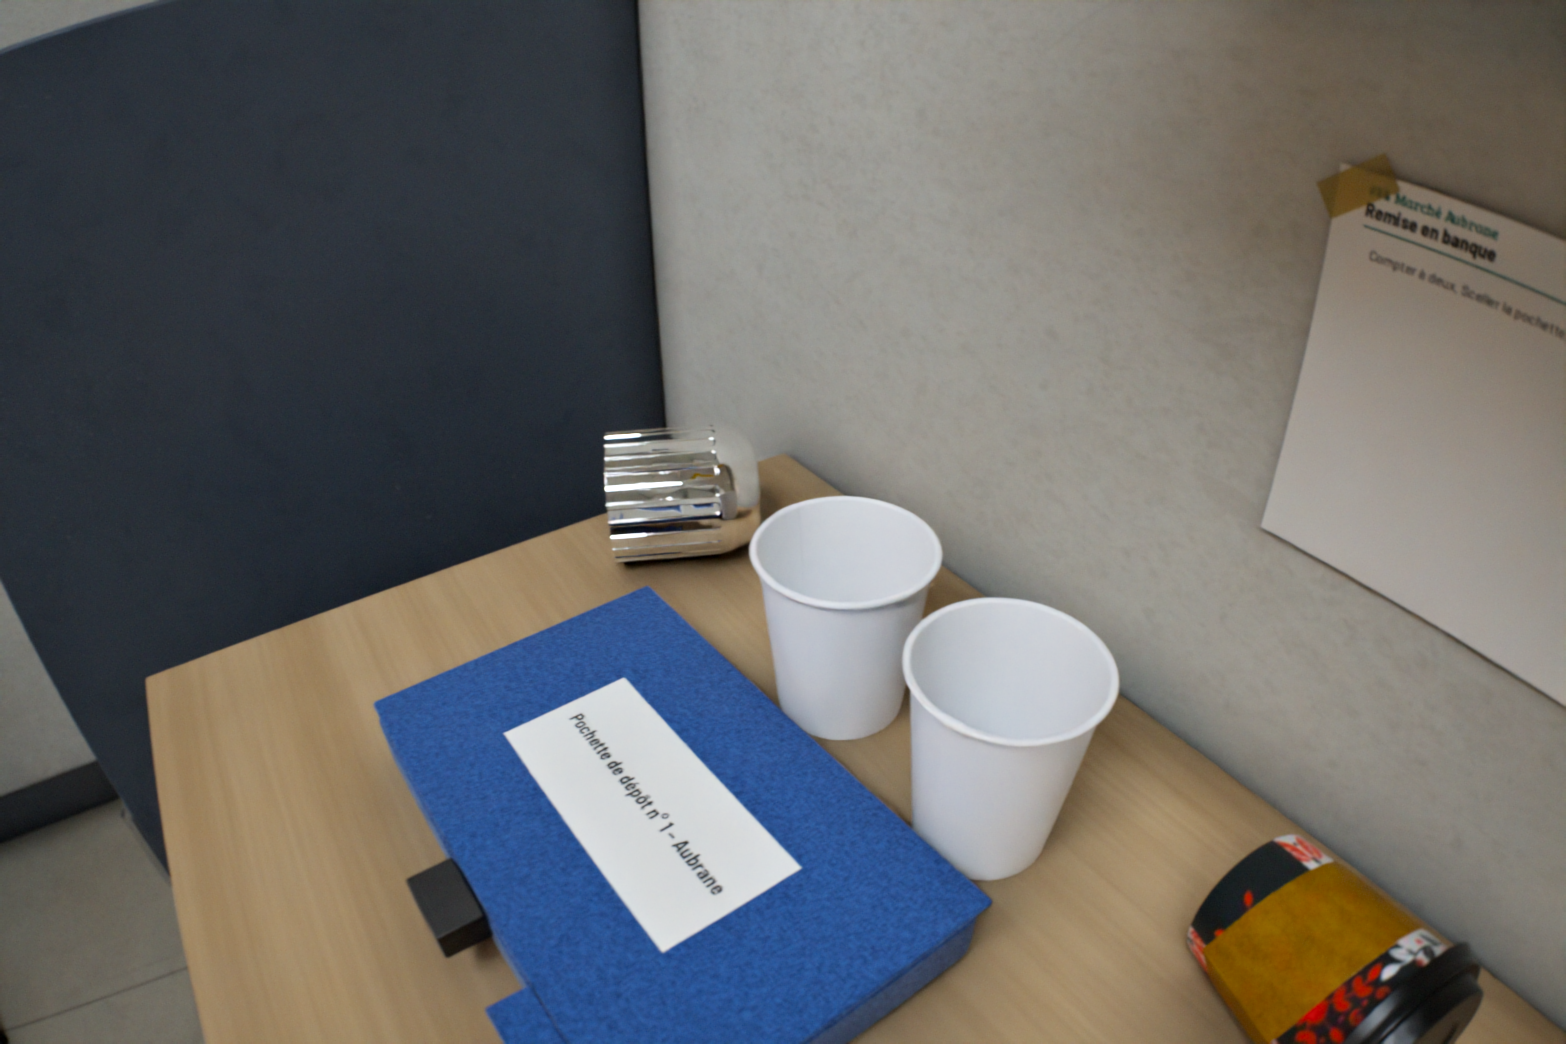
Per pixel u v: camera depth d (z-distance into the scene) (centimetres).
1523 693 27.1
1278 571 35.7
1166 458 39.0
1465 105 22.9
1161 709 43.7
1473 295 24.9
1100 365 40.5
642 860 33.4
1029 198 40.6
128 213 49.8
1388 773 33.2
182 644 64.9
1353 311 29.0
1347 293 29.0
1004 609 36.7
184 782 39.7
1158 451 39.2
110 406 54.4
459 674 41.9
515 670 42.2
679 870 33.0
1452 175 24.3
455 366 68.8
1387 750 33.0
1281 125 29.1
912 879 32.6
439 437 70.7
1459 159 23.9
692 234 68.0
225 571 64.8
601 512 83.1
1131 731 43.0
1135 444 40.2
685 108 62.9
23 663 125.7
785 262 59.0
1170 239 35.1
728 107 58.4
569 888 32.3
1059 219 39.6
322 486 66.7
